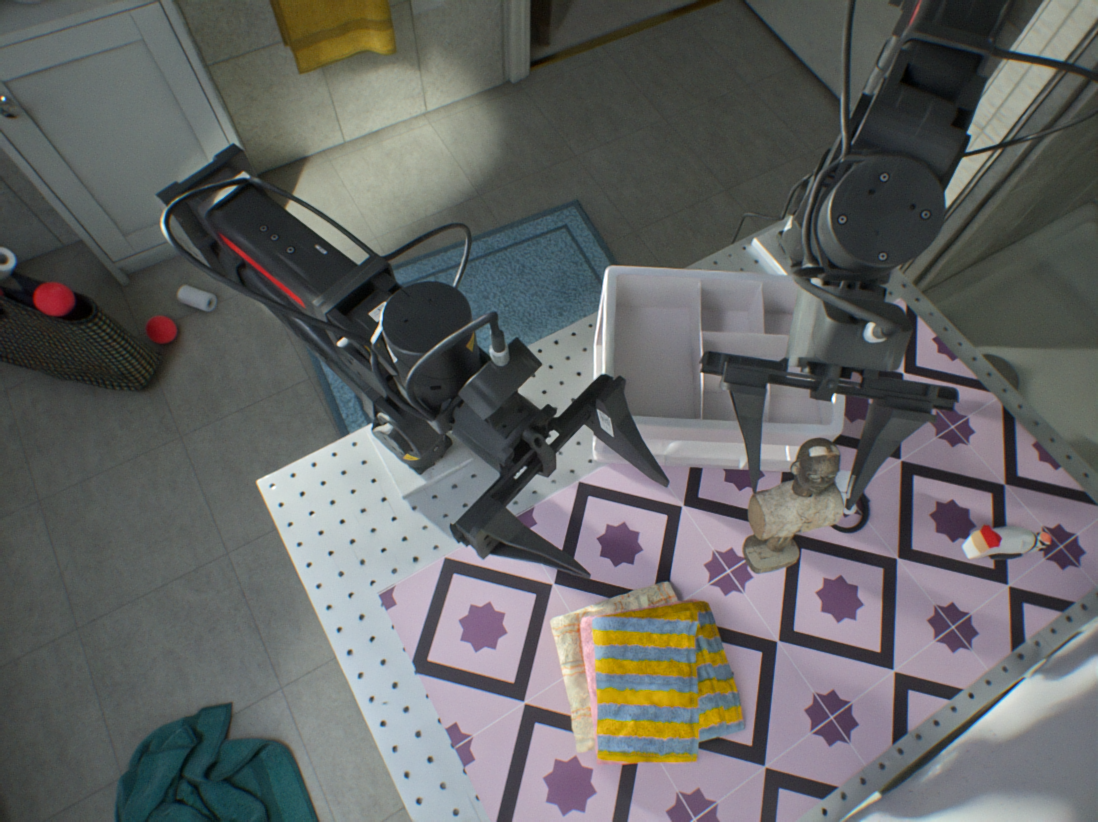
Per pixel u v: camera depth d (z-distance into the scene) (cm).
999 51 45.3
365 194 186.6
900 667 72.0
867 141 44.7
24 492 148.6
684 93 207.6
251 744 127.9
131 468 151.8
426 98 196.1
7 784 125.8
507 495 49.9
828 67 205.9
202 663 135.7
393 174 189.9
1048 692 65.6
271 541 146.3
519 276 176.4
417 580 73.8
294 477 78.3
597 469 79.9
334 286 55.3
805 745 68.5
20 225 165.4
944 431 83.7
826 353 39.6
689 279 74.9
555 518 77.3
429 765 66.7
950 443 83.1
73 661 135.0
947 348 88.7
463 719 68.3
